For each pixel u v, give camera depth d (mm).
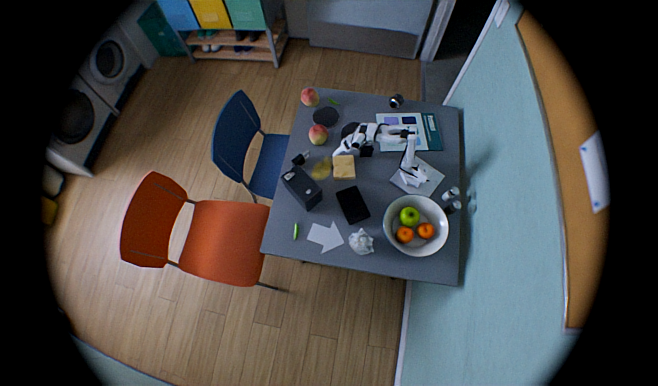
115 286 1602
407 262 894
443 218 888
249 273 1167
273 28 2088
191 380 1407
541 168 569
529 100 636
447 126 1080
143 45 2125
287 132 1966
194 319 1529
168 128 2023
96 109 1834
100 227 1749
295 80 2143
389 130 799
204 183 1840
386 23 1923
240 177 1207
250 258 1195
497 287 677
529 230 585
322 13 1946
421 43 2154
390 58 2209
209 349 1469
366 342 1467
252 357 1452
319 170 1023
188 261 1196
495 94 834
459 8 2492
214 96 2116
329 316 1522
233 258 1200
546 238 521
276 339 1485
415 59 2202
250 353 1460
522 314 550
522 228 614
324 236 932
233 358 1451
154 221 1039
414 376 1143
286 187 970
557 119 506
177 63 2289
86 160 1847
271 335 1493
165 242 1105
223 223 1266
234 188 1820
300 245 925
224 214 1277
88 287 1599
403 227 890
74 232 1741
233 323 1519
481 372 651
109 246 1698
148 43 2178
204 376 1416
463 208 990
